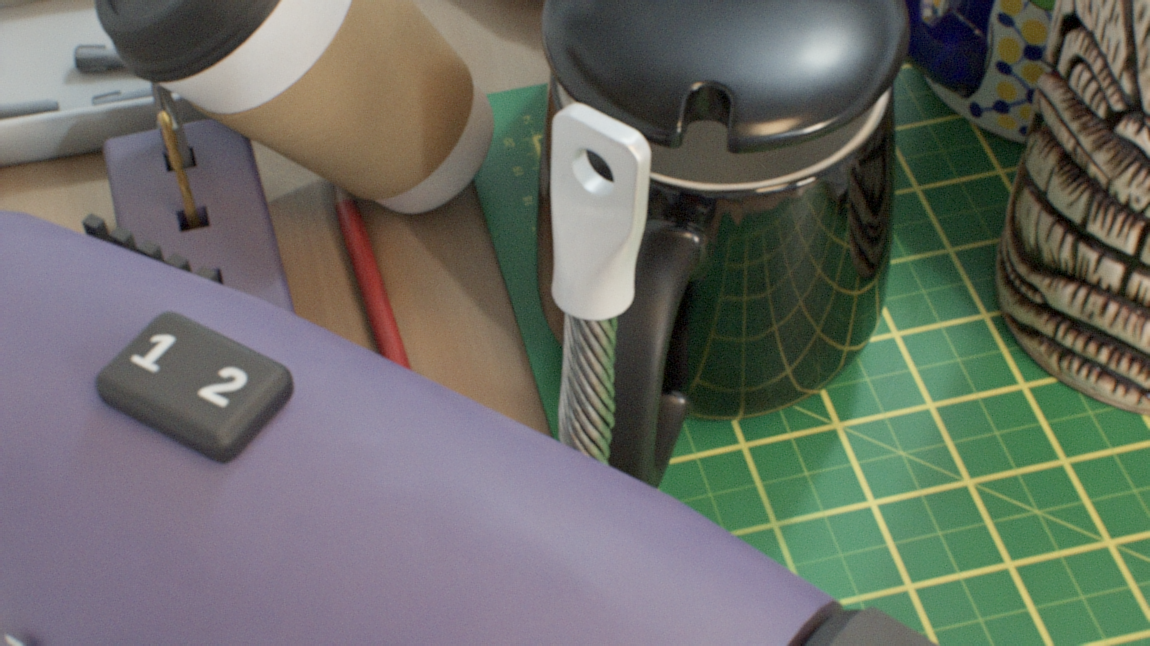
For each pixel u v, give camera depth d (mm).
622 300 310
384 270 511
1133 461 457
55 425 213
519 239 512
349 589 197
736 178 500
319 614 198
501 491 203
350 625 196
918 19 487
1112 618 428
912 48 494
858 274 432
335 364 220
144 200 489
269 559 201
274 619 199
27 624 216
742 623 194
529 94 552
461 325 497
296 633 198
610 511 203
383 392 216
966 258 503
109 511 208
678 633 192
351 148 479
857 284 434
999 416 467
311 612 198
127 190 491
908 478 455
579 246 302
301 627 198
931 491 452
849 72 391
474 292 504
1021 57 509
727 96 387
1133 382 461
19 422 215
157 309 224
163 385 208
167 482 207
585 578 195
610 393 332
